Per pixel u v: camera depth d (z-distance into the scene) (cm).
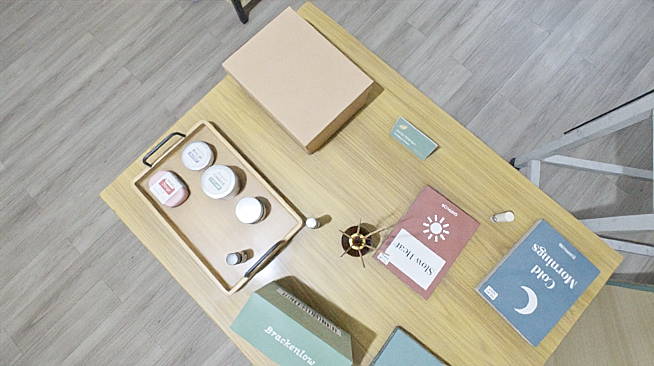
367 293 66.7
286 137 73.8
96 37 171.4
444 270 65.5
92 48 170.1
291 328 51.7
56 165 157.7
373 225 69.4
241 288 67.5
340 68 66.1
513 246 67.6
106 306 144.0
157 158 70.4
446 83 161.6
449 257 66.0
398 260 66.1
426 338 64.7
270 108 64.7
